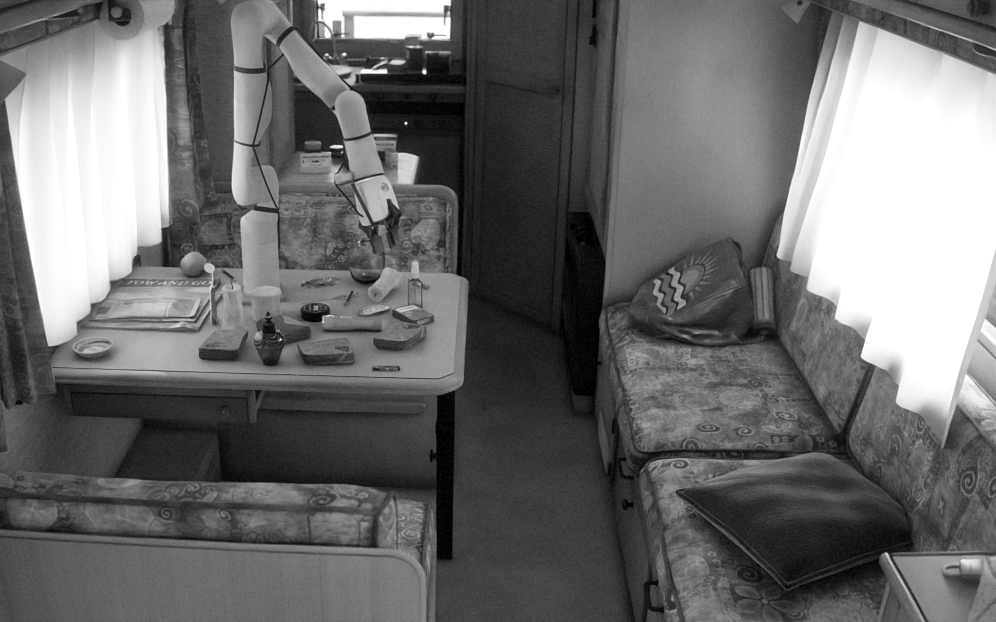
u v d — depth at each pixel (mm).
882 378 2406
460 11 5078
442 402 2758
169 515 1694
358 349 2502
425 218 3318
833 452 2635
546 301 4443
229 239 3334
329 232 3325
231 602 1735
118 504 1697
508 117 4356
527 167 4346
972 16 1676
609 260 3500
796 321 3025
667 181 3398
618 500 3016
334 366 2412
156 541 1696
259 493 1737
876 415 2401
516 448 3542
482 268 4721
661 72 3261
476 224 4663
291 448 3238
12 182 1892
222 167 3378
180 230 3328
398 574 1710
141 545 1695
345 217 3313
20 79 1567
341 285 2886
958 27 1776
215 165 3375
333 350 2422
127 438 3061
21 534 1693
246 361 2422
